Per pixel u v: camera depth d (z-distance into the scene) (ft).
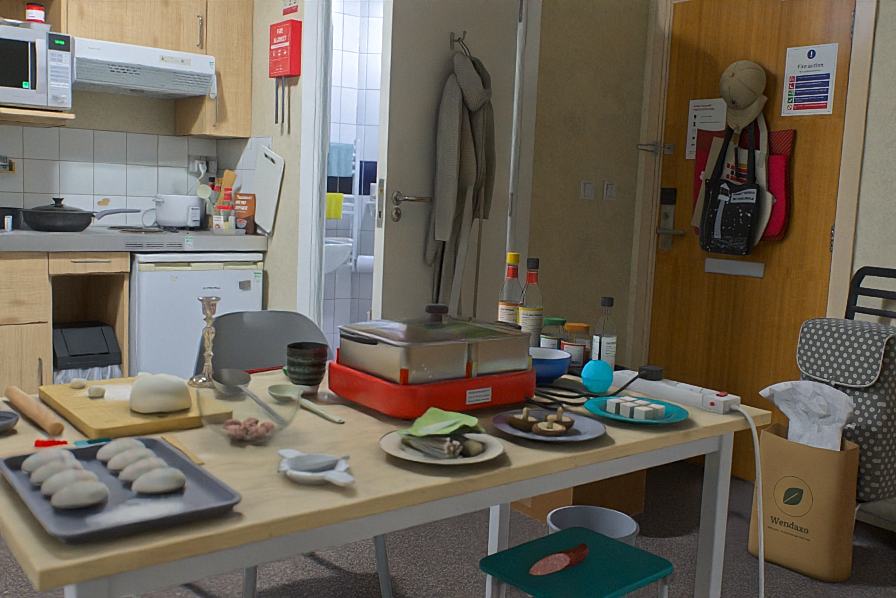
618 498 10.304
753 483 11.942
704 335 12.451
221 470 4.129
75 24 11.779
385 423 5.093
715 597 5.959
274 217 13.005
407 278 10.242
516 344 5.586
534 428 4.867
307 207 12.294
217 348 7.910
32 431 4.616
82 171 13.244
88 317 13.448
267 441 4.629
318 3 11.994
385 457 4.445
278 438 4.693
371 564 8.806
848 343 9.534
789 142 11.244
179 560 3.528
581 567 5.501
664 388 6.040
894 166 10.277
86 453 4.185
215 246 12.655
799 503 9.005
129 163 13.664
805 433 9.424
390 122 9.694
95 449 4.213
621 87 12.861
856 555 9.604
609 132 12.812
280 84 12.717
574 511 8.223
